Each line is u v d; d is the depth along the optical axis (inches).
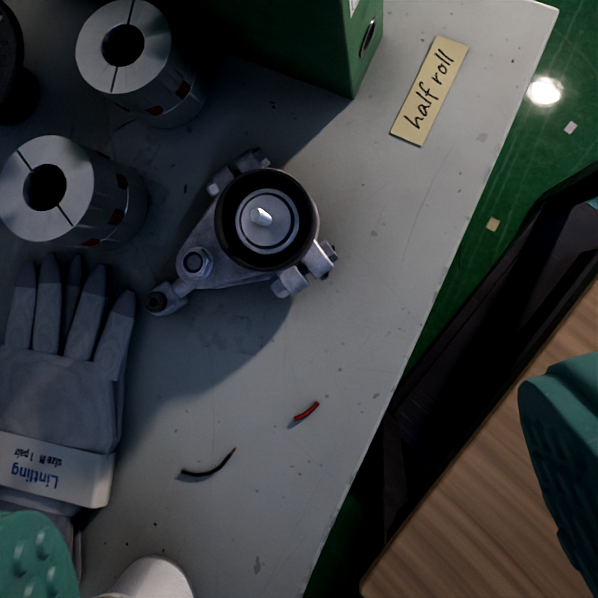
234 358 15.63
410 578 18.28
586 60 50.40
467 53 16.42
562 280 40.29
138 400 15.88
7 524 2.51
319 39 13.32
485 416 19.86
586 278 20.85
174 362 15.94
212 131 17.47
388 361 14.80
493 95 15.96
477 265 48.05
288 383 15.17
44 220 14.08
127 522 15.11
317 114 16.90
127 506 15.21
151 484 15.23
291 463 14.65
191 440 15.32
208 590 14.30
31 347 16.67
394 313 15.06
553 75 50.69
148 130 17.94
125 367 16.20
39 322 16.44
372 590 18.41
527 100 50.62
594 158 48.20
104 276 16.41
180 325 16.17
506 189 49.10
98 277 16.39
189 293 16.35
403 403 41.25
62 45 19.43
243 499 14.67
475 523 18.27
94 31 15.19
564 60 50.81
